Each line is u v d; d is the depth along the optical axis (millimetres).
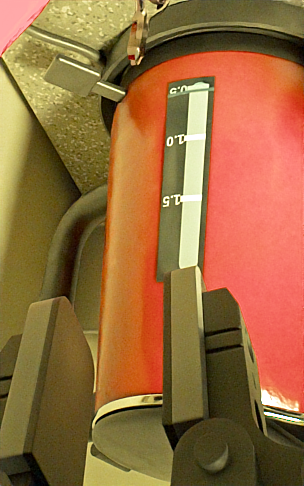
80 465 135
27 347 138
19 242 538
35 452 118
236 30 422
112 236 386
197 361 123
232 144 373
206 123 382
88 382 151
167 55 423
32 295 552
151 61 431
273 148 373
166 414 115
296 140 380
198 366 122
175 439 115
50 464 122
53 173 606
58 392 134
